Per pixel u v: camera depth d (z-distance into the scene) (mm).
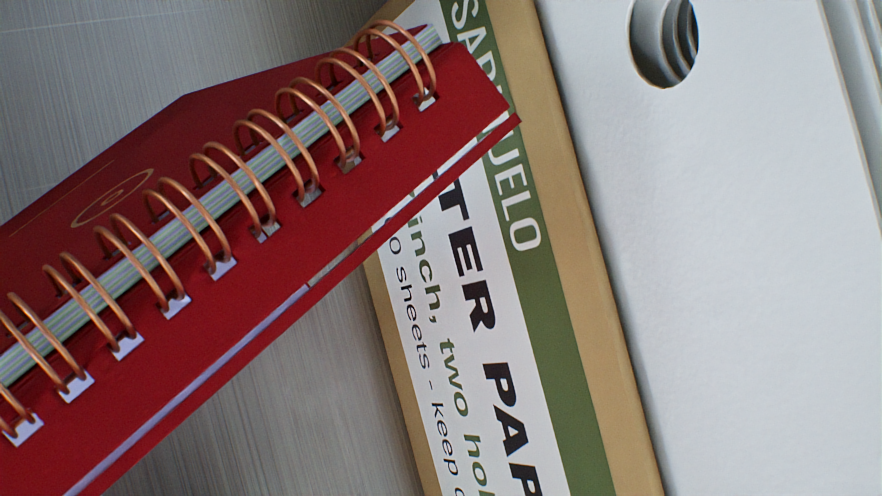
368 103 142
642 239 180
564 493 216
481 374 240
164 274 122
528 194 201
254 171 131
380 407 293
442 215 239
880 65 139
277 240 128
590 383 197
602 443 197
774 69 142
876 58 139
